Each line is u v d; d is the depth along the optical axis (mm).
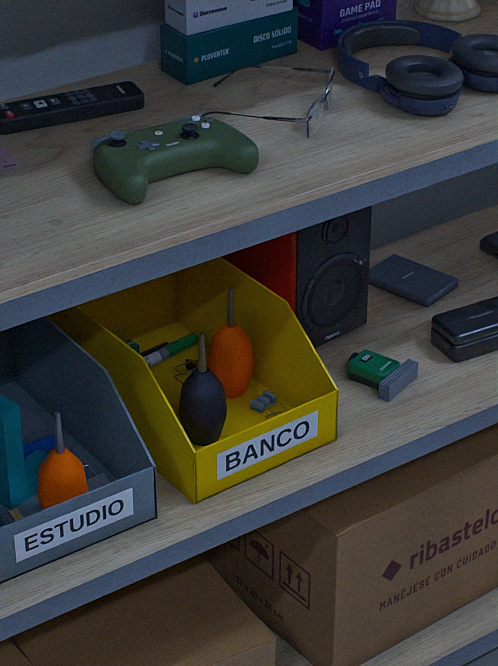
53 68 1920
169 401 1976
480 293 2195
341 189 1685
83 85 1880
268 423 1831
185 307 2099
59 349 1870
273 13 1910
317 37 1959
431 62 1829
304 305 2014
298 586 2105
